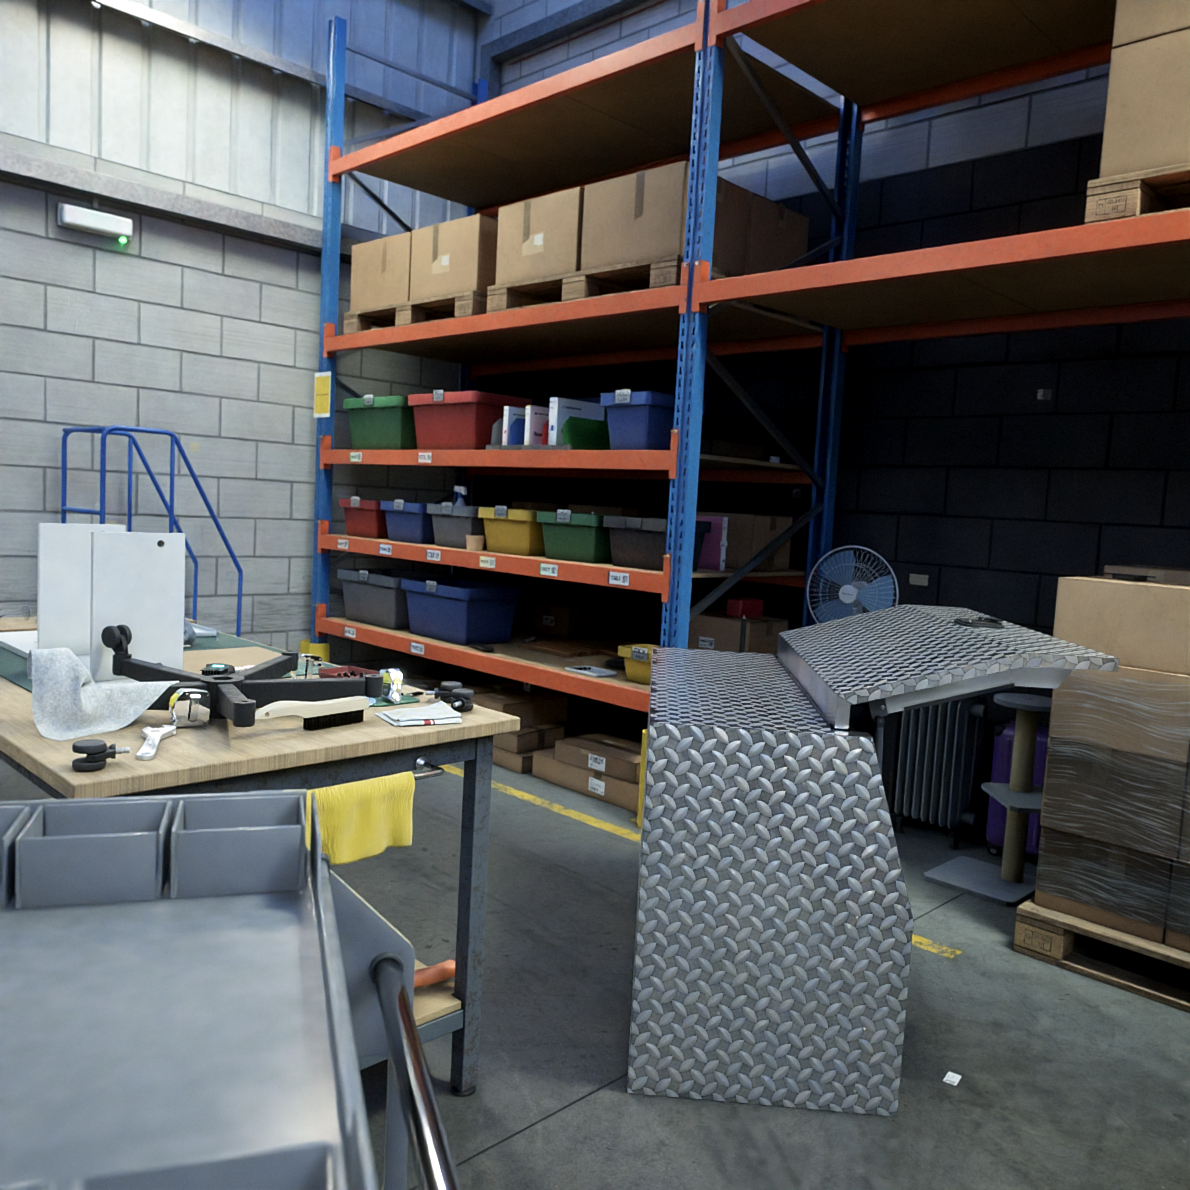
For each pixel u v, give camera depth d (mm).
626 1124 2144
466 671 7077
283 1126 543
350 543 5719
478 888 2179
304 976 711
